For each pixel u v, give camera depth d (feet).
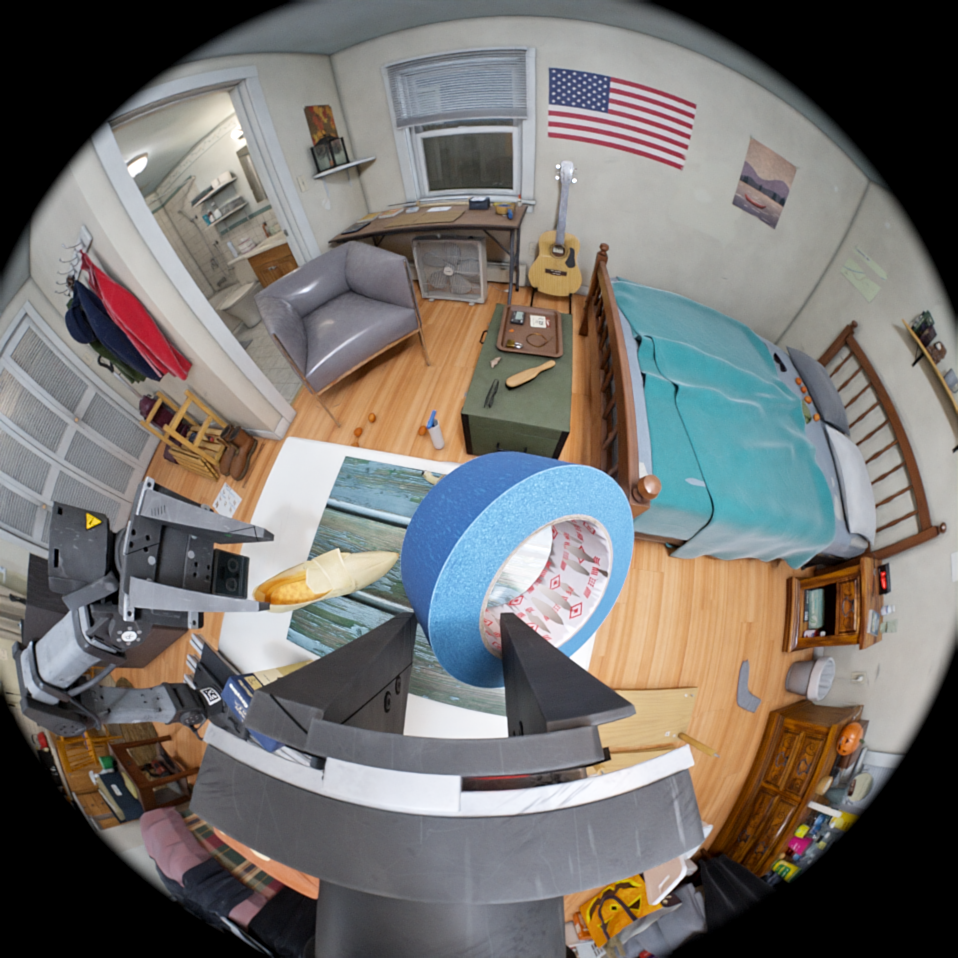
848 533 1.721
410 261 6.502
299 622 1.433
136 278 1.189
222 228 4.649
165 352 2.274
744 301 4.283
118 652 0.336
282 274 5.557
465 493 0.383
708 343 3.216
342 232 4.186
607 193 3.609
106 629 0.293
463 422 3.702
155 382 3.647
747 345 3.245
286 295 3.781
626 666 3.116
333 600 1.488
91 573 0.249
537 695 0.166
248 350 6.676
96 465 3.302
